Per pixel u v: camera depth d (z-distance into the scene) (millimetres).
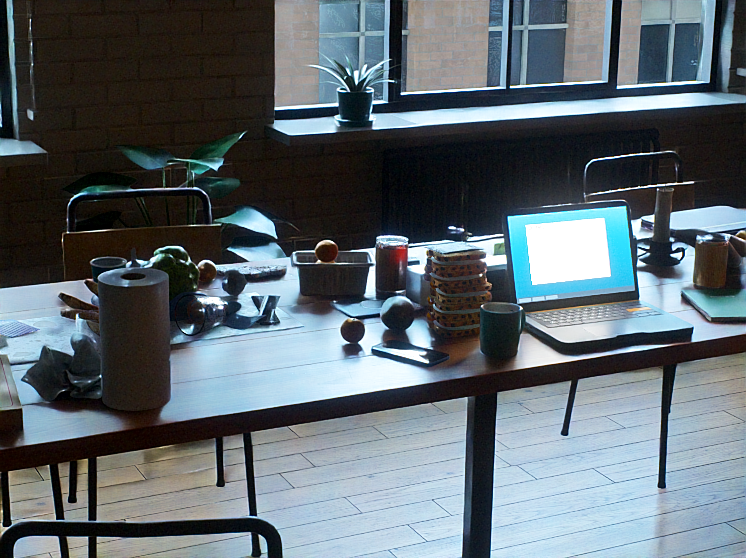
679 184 4497
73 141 4884
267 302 3241
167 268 3120
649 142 5763
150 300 2582
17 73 4747
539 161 5545
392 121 5268
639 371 5133
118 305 2574
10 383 2636
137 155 4771
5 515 3855
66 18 4773
